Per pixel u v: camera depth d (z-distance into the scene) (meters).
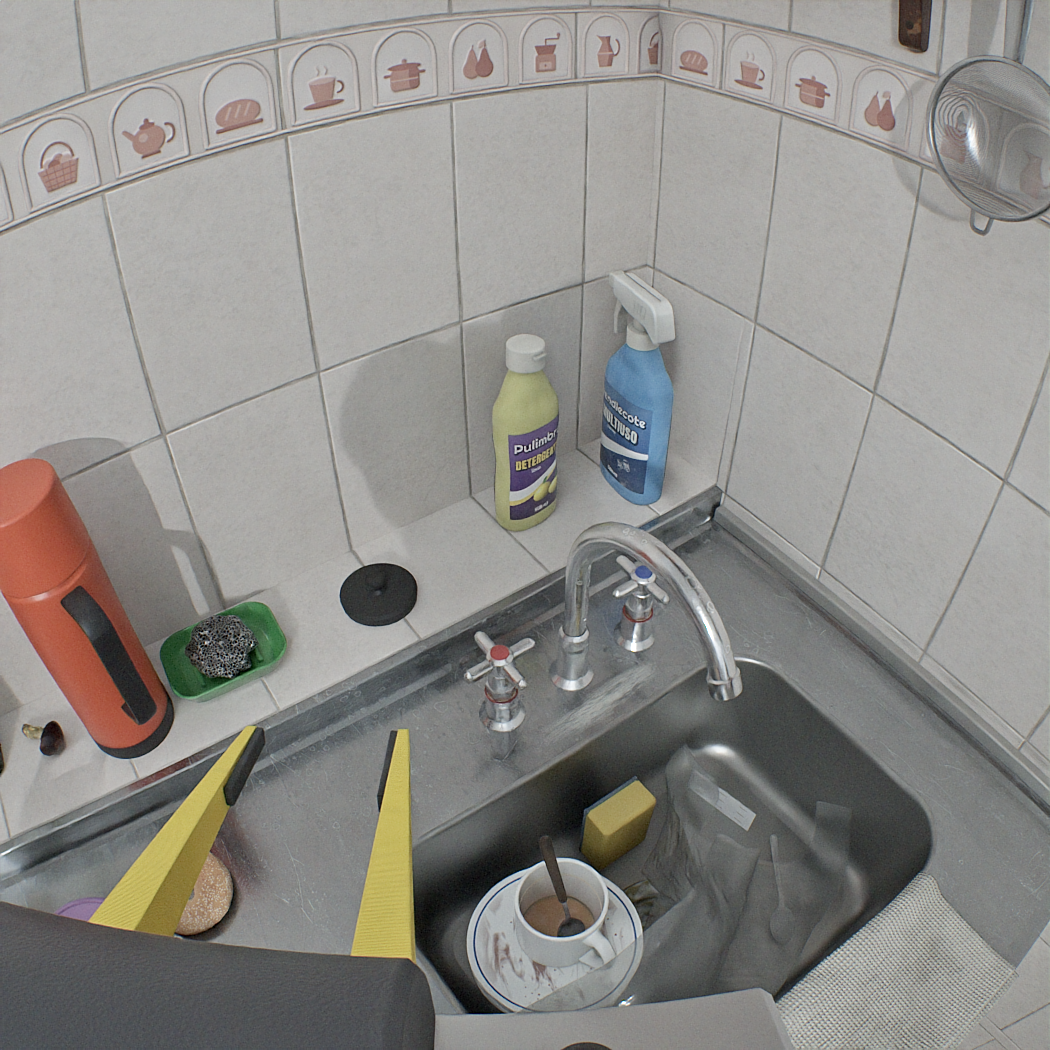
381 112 0.590
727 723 0.845
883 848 0.698
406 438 0.811
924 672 0.732
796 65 0.579
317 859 0.626
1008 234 0.487
